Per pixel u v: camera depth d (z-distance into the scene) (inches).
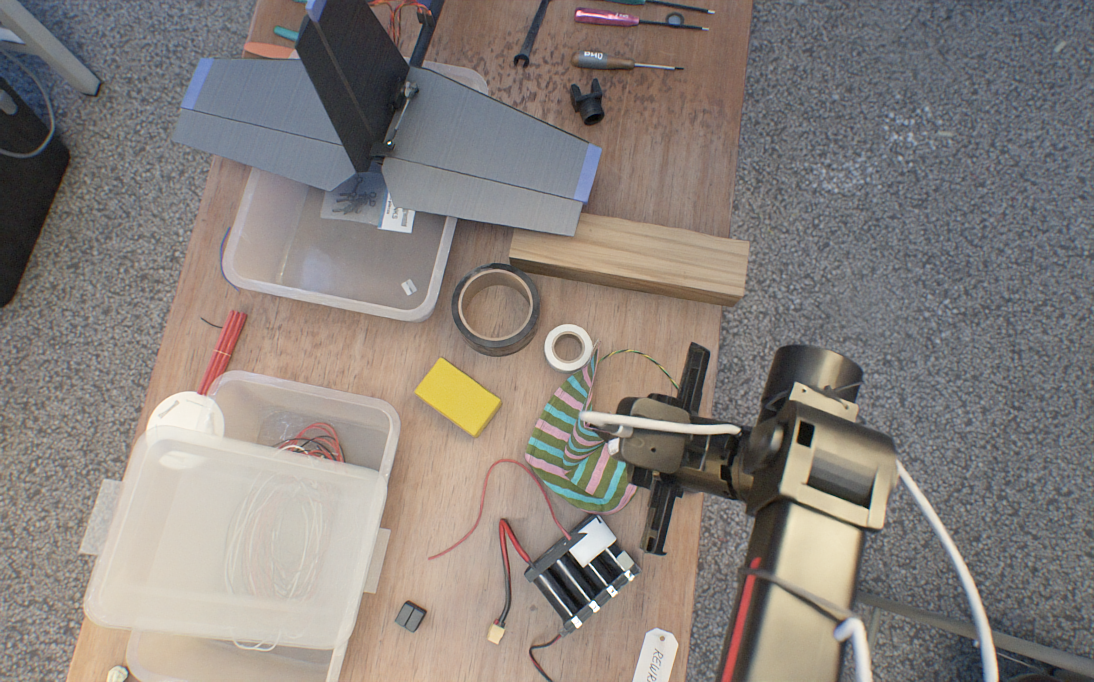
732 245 31.69
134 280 62.94
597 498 30.62
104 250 63.58
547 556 28.55
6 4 55.50
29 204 61.57
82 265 63.26
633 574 28.39
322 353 32.39
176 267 63.21
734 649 15.27
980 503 58.56
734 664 14.80
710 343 32.49
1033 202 64.58
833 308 62.33
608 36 36.12
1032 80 67.40
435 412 31.78
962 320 62.08
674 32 36.17
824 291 62.68
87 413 60.26
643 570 30.25
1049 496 58.69
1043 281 62.89
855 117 66.53
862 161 65.51
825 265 63.23
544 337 32.56
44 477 59.05
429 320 32.75
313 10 20.88
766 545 15.65
